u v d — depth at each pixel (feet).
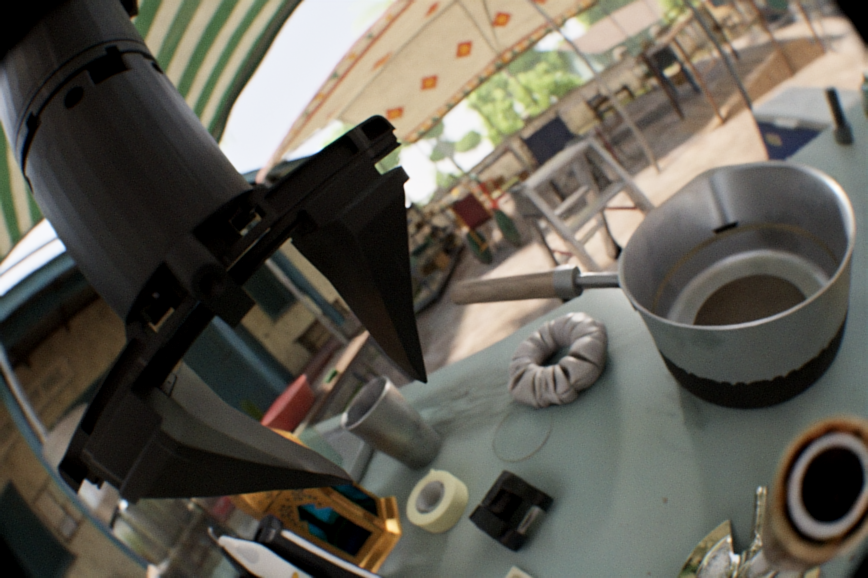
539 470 0.670
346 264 0.307
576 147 3.688
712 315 0.574
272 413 5.030
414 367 0.383
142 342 0.198
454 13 12.565
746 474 0.291
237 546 0.379
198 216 0.176
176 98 0.168
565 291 0.719
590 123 22.211
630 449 0.533
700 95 8.280
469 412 1.081
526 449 0.757
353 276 0.315
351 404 1.070
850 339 0.211
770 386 0.291
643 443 0.519
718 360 0.346
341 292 0.381
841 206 0.183
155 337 0.183
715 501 0.307
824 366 0.226
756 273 0.515
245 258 0.264
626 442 0.554
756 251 0.531
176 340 0.222
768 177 0.392
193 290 0.178
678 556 0.285
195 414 0.222
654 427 0.526
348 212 0.245
